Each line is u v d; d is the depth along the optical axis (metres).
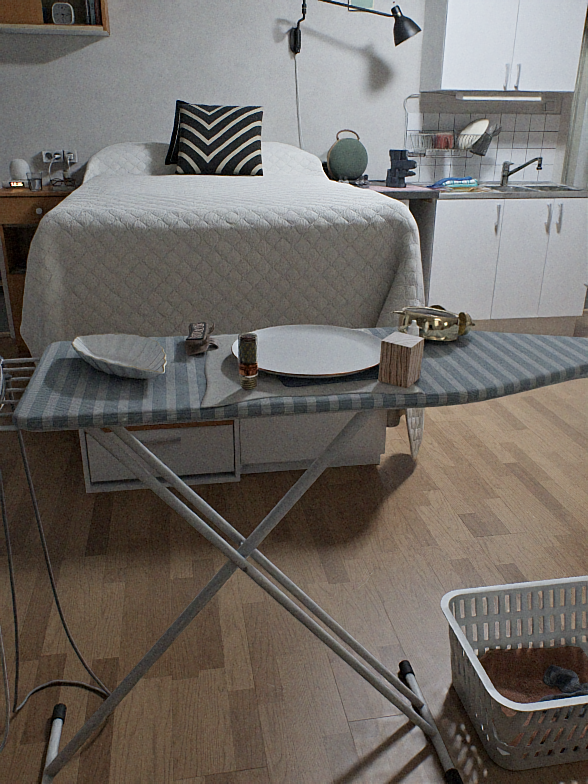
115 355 1.165
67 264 2.150
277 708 1.603
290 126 4.036
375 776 1.441
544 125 4.285
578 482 2.608
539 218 3.886
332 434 2.581
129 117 3.870
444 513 2.396
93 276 2.172
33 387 1.048
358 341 1.232
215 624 1.865
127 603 1.942
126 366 1.036
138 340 1.157
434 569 2.100
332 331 1.276
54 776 1.416
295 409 1.006
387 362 1.058
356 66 3.975
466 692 1.567
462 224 3.821
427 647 1.792
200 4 3.722
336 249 2.275
